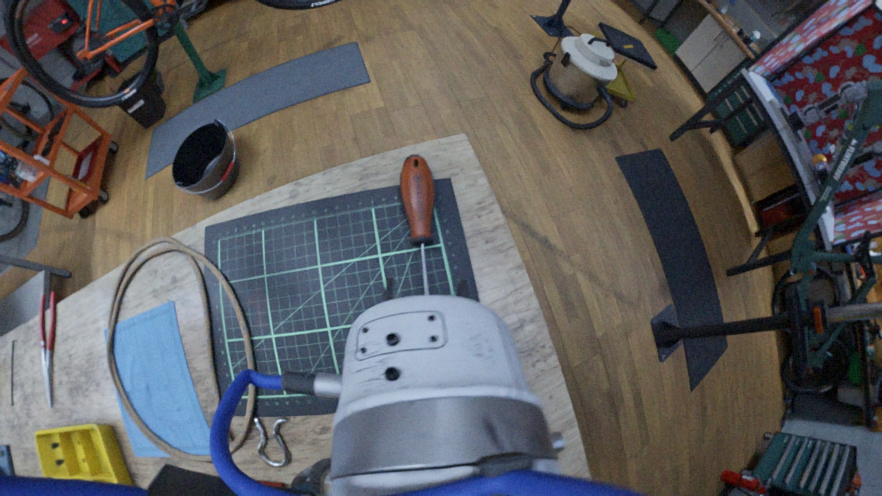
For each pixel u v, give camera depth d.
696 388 1.152
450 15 1.617
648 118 1.617
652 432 1.063
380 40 1.467
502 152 1.335
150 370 0.173
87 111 1.102
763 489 0.618
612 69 1.150
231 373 0.192
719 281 1.363
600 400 1.091
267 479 0.171
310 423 0.194
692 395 1.138
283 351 0.205
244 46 1.383
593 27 1.887
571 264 1.237
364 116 1.301
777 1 0.771
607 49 1.094
